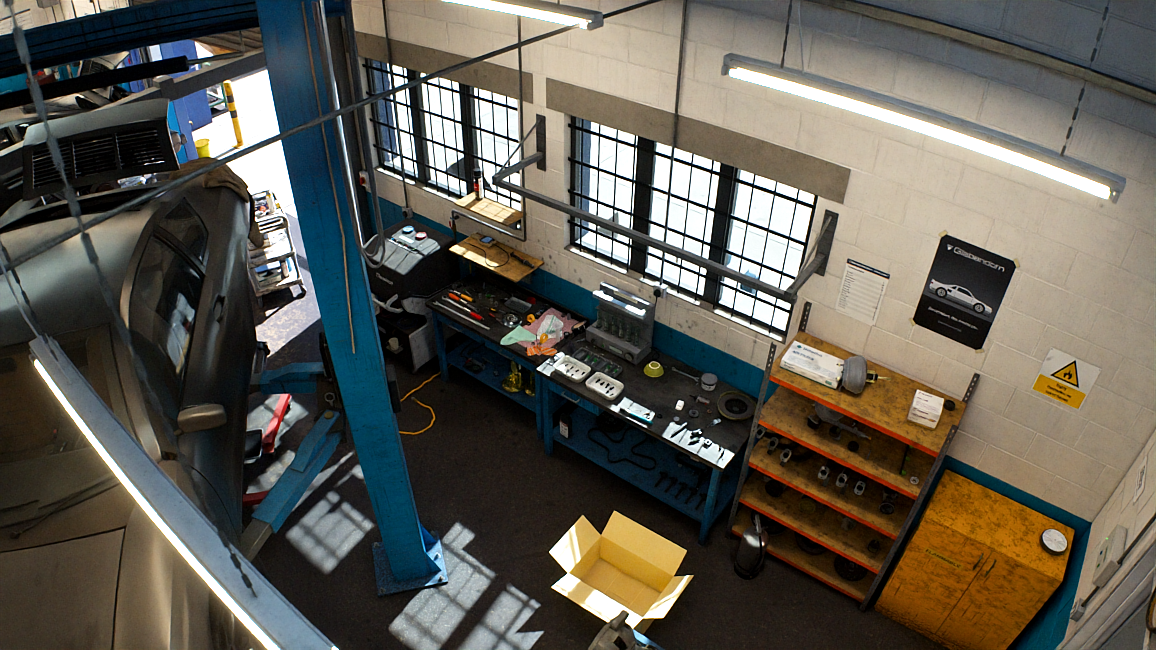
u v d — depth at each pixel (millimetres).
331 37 5777
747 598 4731
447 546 5032
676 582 4475
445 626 4536
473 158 5716
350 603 4633
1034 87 2969
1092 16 2645
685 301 4992
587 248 5432
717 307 4920
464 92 5343
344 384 3636
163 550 2212
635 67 4294
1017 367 3686
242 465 3253
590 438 5586
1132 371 3253
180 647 2012
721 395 4935
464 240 5918
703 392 5011
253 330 3886
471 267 6318
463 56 5111
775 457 4626
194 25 2738
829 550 4888
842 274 4128
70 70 10252
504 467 5623
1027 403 3740
